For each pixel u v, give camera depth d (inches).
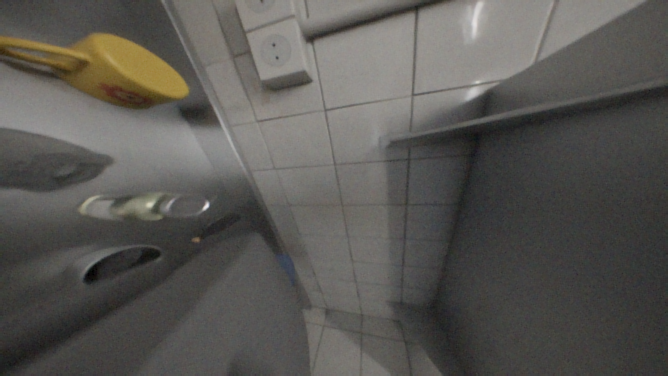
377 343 19.17
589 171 4.65
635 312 4.02
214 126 11.47
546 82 5.53
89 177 7.47
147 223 9.28
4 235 5.64
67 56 5.91
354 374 16.58
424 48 7.80
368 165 11.39
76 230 7.03
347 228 14.89
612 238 4.31
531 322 6.79
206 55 9.97
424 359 17.32
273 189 14.35
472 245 10.39
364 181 12.09
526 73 6.17
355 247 15.97
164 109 10.52
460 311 12.58
